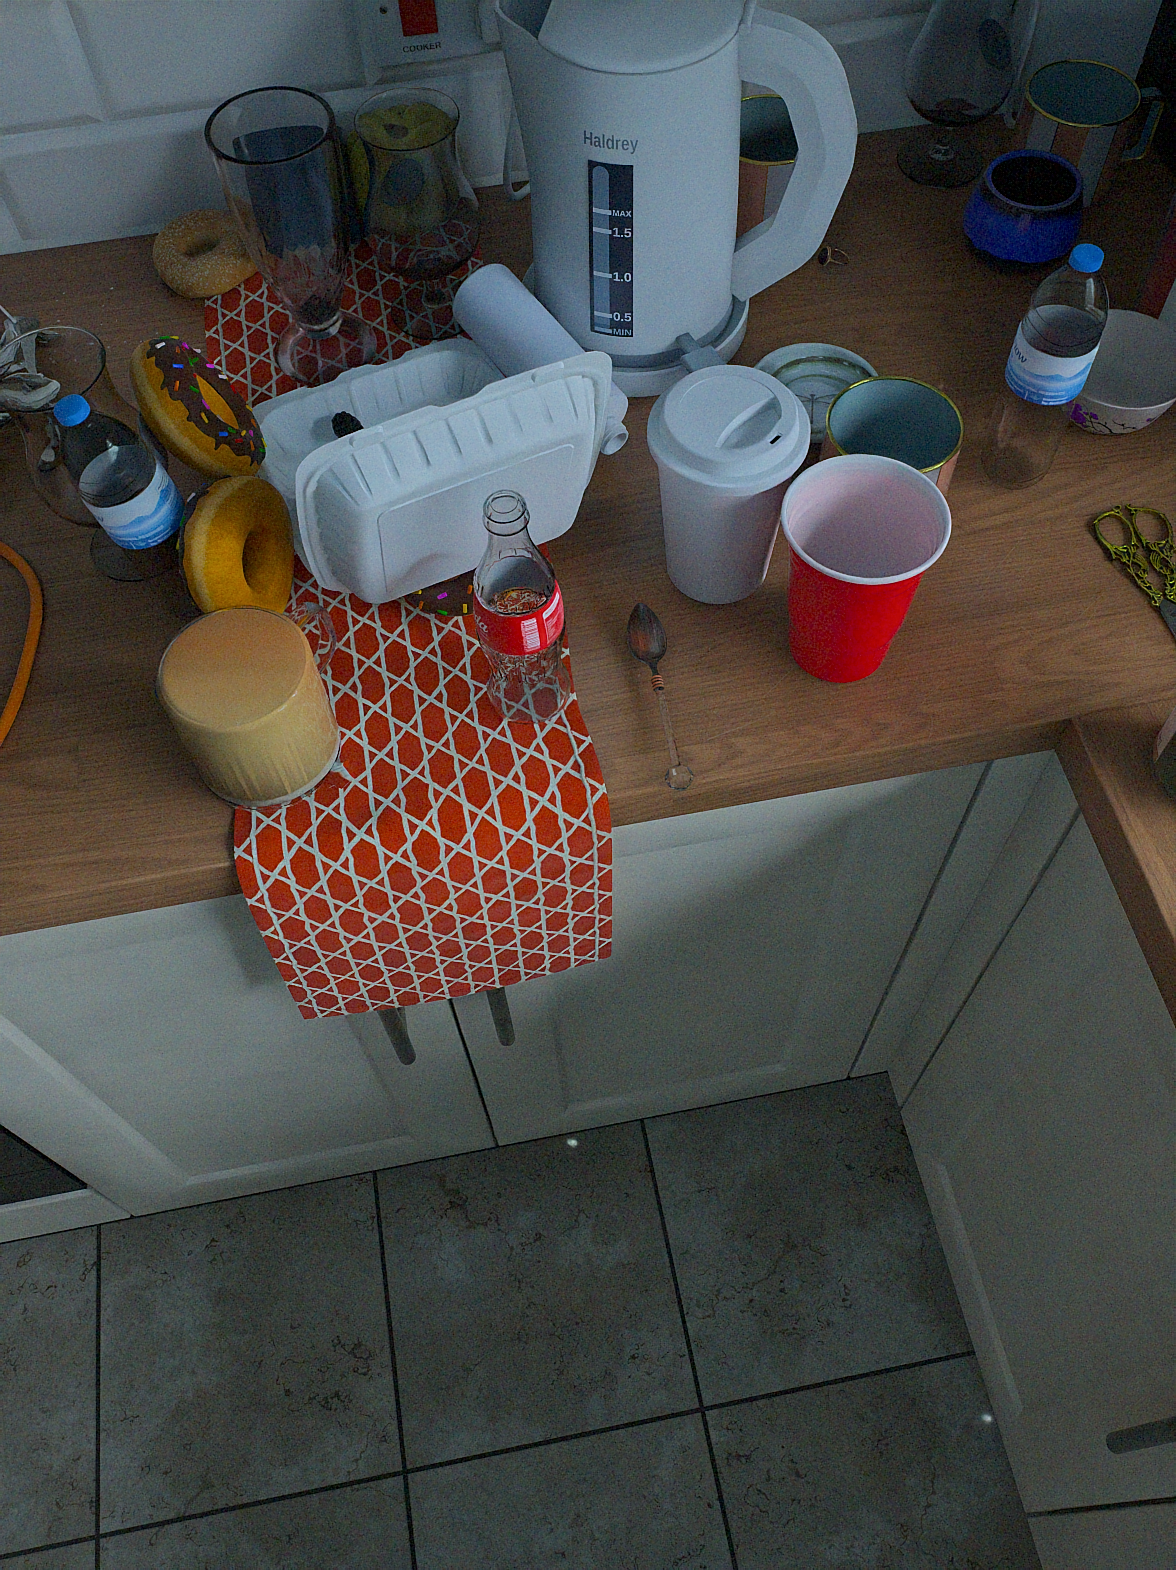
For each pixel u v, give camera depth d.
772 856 0.962
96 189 1.036
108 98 0.979
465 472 0.690
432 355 0.941
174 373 0.804
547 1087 1.302
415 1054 1.055
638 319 0.915
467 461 0.685
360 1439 1.438
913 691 0.824
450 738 0.813
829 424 0.840
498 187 1.089
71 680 0.845
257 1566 1.380
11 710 0.824
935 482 0.834
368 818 0.782
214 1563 1.382
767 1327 1.485
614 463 0.929
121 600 0.878
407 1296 1.512
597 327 0.926
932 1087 1.312
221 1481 1.421
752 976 1.163
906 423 0.890
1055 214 0.961
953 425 0.852
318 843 0.777
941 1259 1.517
